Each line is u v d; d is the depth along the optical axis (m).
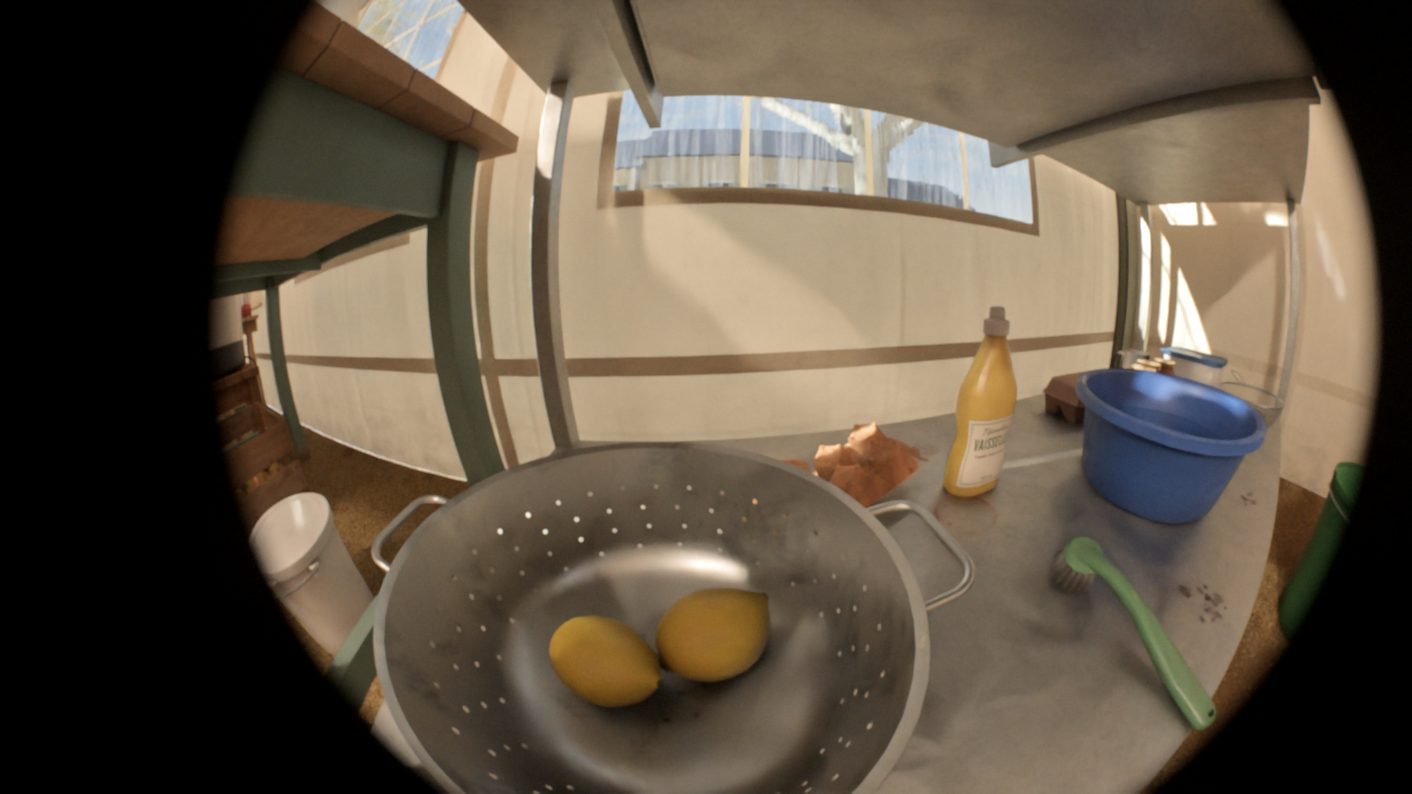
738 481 0.223
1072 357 0.884
